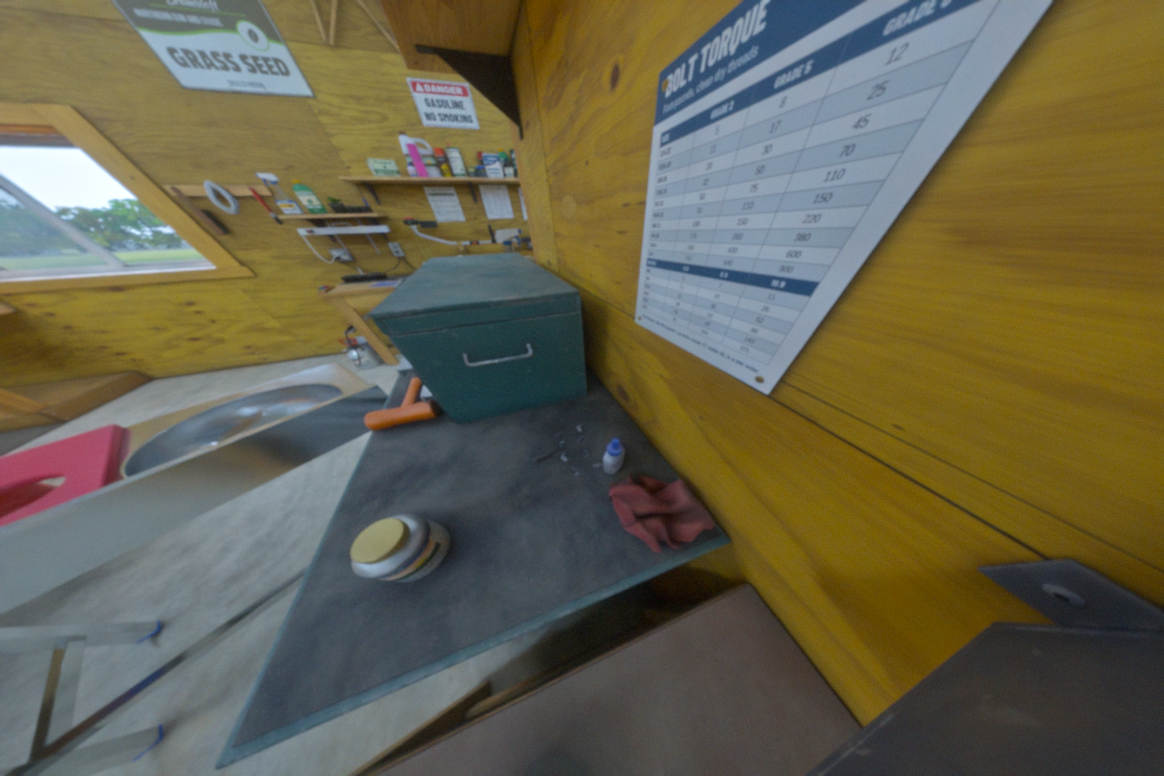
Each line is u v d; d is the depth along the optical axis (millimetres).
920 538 143
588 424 496
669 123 204
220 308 2045
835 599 207
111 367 2092
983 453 113
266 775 603
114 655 783
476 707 575
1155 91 67
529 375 471
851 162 119
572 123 357
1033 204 86
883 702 197
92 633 710
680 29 176
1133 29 67
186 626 835
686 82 180
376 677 226
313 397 841
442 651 239
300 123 1546
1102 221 77
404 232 2073
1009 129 85
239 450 495
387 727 656
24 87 1227
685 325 265
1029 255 89
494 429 492
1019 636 109
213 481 486
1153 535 85
